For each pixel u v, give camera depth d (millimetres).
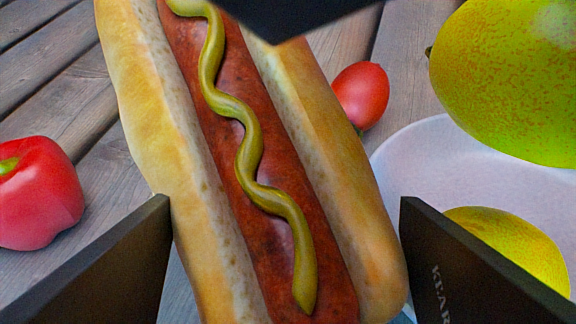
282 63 108
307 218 94
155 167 107
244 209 98
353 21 557
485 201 309
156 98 107
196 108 116
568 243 279
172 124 103
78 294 56
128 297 75
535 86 133
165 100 106
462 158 333
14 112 443
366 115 349
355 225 93
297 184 99
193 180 98
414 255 96
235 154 101
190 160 100
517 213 300
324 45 514
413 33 525
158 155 105
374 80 346
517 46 134
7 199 265
